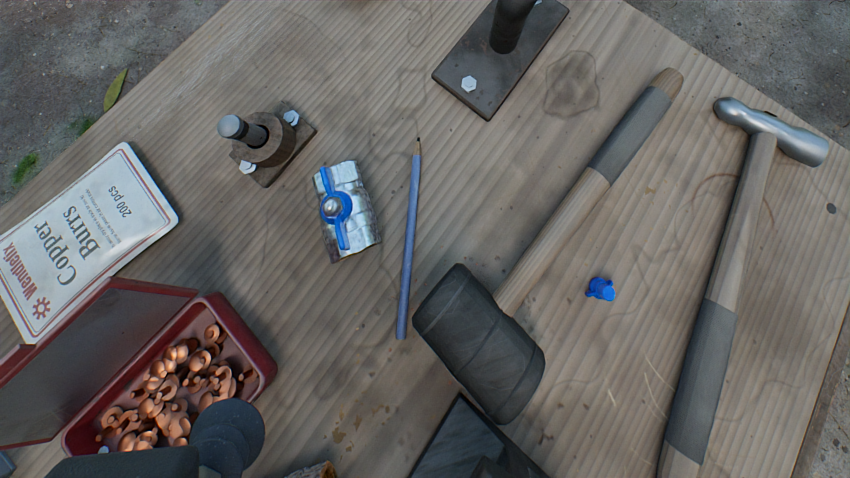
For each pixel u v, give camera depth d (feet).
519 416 1.143
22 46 4.151
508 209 1.330
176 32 4.272
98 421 1.093
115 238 1.202
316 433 1.111
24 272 1.167
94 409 1.058
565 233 1.217
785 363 1.213
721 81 1.516
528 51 1.483
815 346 1.231
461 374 1.053
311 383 1.149
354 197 1.213
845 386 3.430
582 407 1.156
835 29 4.611
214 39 1.490
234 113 1.400
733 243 1.258
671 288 1.270
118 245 1.198
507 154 1.391
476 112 1.410
